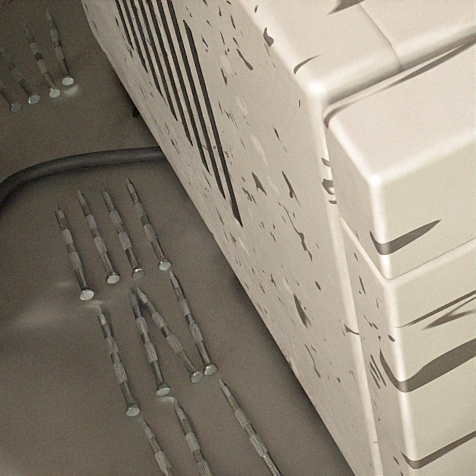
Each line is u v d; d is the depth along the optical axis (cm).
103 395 59.7
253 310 62.1
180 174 63.8
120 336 61.6
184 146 58.5
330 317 44.6
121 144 68.8
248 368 60.2
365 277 37.2
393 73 34.8
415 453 42.7
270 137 40.7
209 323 61.8
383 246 34.2
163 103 58.6
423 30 35.0
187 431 57.9
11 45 73.7
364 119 33.4
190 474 57.1
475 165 33.8
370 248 35.1
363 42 34.8
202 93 48.1
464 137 33.0
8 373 60.7
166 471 56.7
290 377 59.8
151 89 60.2
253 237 52.0
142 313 62.3
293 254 45.8
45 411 59.4
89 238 65.2
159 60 54.2
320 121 34.8
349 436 51.8
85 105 70.7
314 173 37.3
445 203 34.2
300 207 41.2
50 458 57.9
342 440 53.8
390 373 39.7
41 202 66.8
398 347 37.9
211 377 60.0
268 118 39.8
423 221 34.2
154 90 59.4
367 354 41.6
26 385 60.3
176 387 59.8
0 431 58.9
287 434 58.0
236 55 40.0
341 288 40.9
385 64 34.6
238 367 60.2
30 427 58.9
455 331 38.8
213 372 59.9
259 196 46.9
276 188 43.4
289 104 36.4
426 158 32.7
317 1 35.8
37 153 68.8
